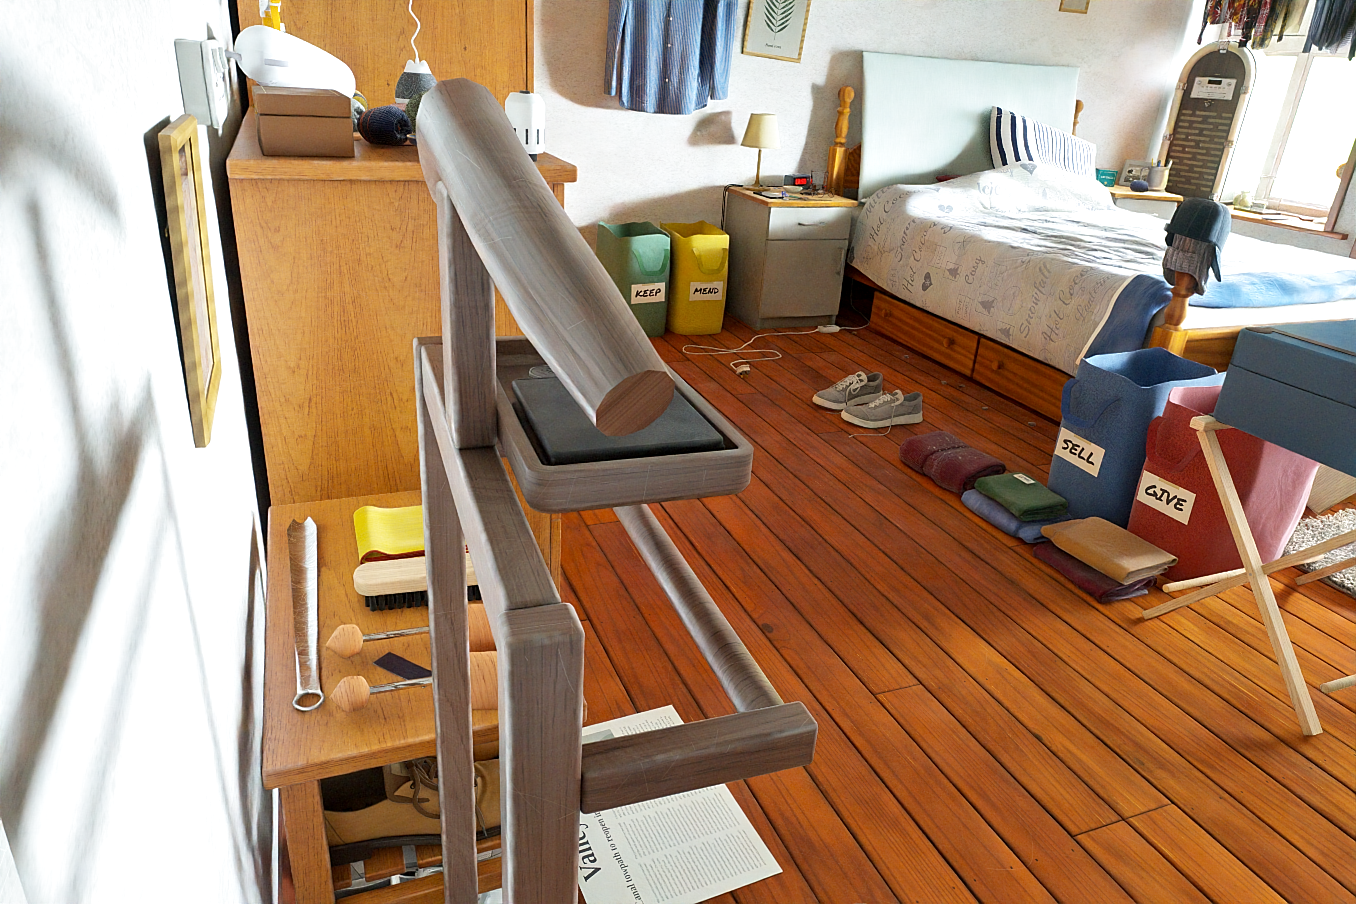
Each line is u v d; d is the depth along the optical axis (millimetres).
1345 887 1379
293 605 1075
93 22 540
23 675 311
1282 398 1680
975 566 2213
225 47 1756
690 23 3678
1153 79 4880
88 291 459
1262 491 2101
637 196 4062
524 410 490
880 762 1563
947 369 3685
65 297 414
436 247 1327
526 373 595
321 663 987
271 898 1014
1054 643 1929
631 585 2038
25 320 353
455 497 510
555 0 3614
